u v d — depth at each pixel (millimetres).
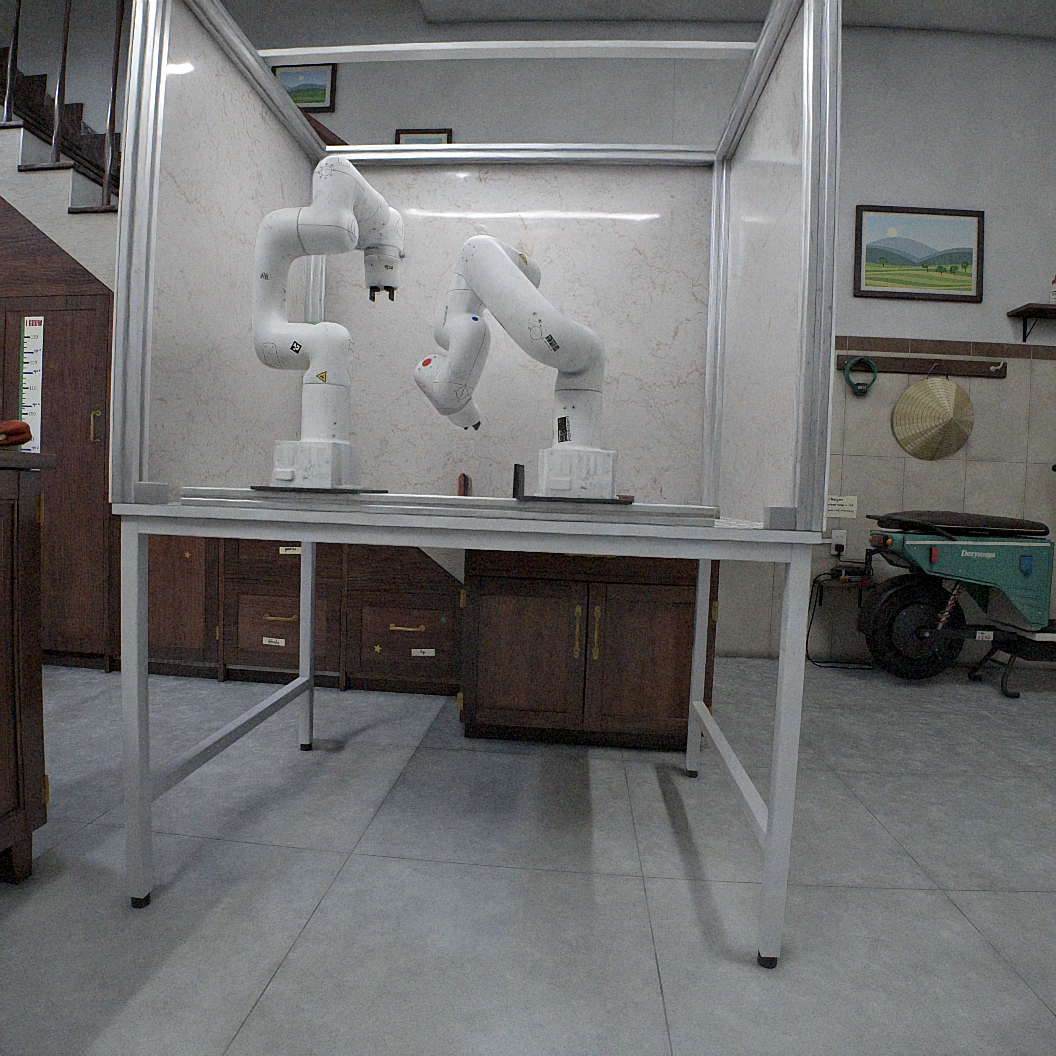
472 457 1850
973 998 967
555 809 1592
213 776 1679
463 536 1052
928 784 1775
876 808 1629
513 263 1033
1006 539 2571
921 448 3081
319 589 2441
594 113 3169
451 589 2404
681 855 1397
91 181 2555
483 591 1970
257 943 1060
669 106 3141
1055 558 3092
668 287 1791
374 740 1986
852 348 3126
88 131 3357
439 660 2422
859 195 3095
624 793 1692
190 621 2489
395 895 1218
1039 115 3010
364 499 1063
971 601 3132
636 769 1847
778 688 1048
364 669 2441
